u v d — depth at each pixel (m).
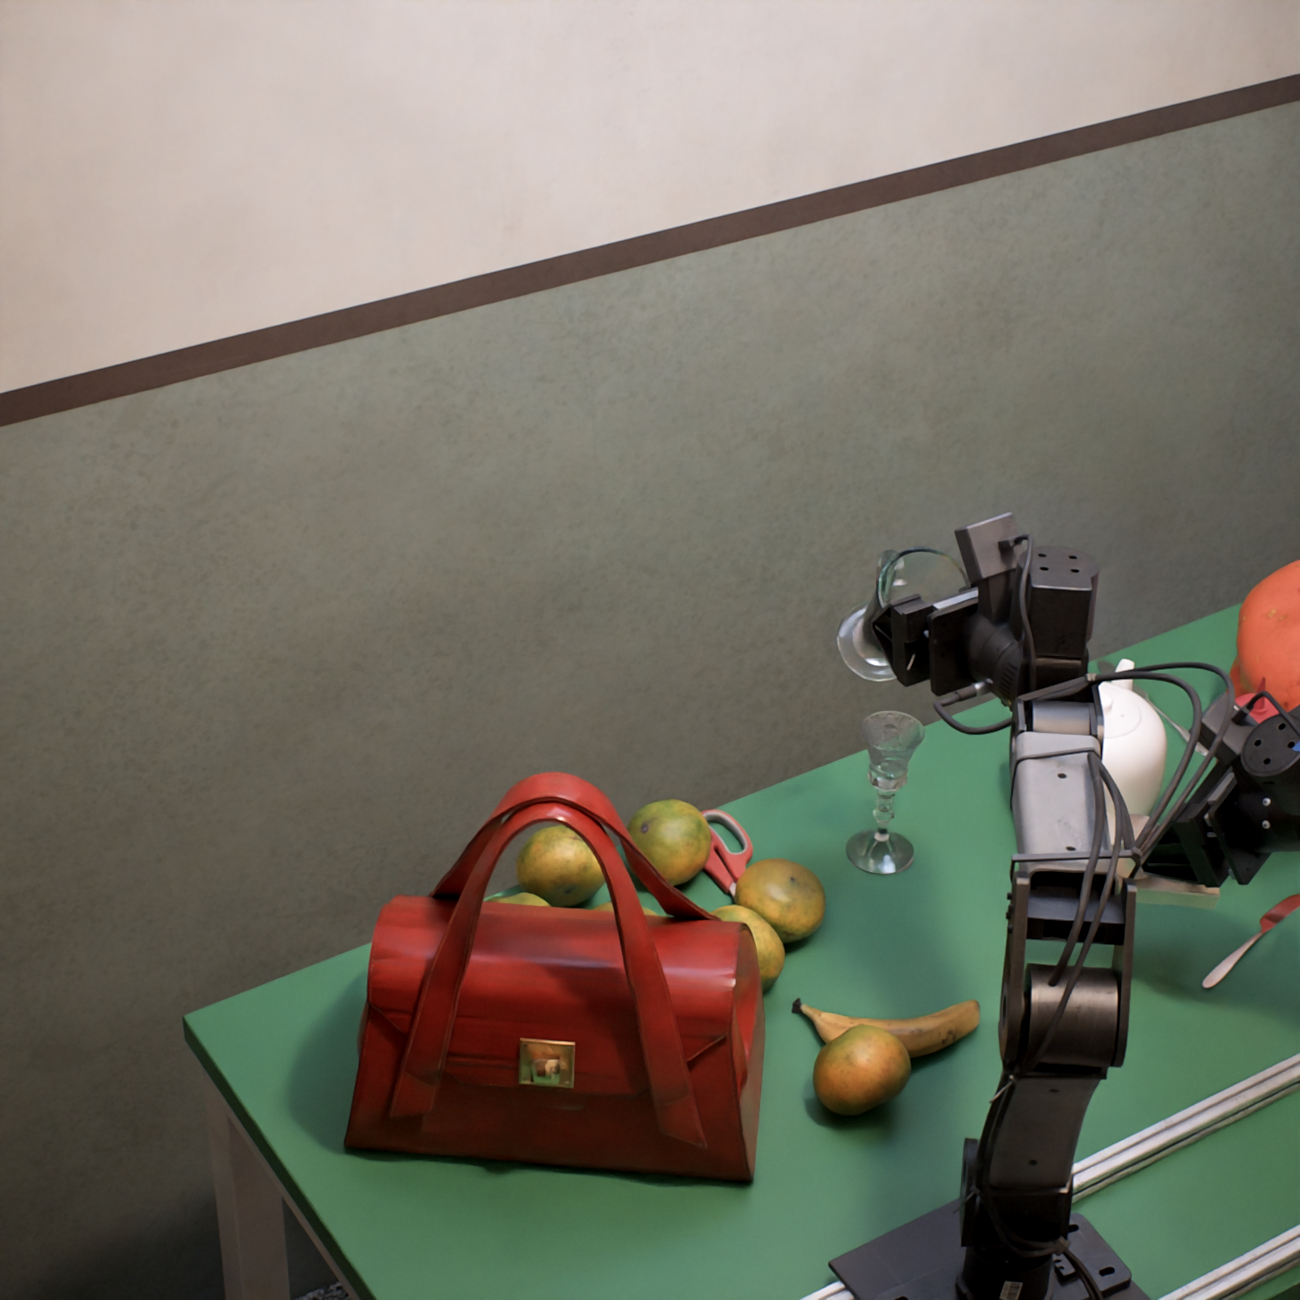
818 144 2.417
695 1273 2.100
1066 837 1.824
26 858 2.400
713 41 2.298
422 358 2.323
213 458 2.269
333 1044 2.284
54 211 2.070
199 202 2.130
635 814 2.441
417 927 2.101
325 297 2.239
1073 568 1.992
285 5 2.075
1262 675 2.485
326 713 2.487
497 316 2.340
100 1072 2.589
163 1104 2.656
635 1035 2.079
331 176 2.179
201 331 2.196
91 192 2.078
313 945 2.642
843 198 2.466
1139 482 2.896
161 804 2.446
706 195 2.384
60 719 2.336
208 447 2.261
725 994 2.065
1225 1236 2.146
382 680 2.500
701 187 2.377
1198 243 2.740
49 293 2.106
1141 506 2.919
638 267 2.389
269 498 2.321
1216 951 2.409
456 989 2.055
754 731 2.799
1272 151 2.722
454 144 2.222
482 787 2.642
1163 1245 2.137
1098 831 1.796
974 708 2.678
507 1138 2.152
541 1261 2.104
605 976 2.072
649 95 2.295
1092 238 2.658
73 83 2.021
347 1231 2.122
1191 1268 2.119
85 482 2.218
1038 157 2.562
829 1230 2.138
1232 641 2.781
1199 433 2.902
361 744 2.530
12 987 2.474
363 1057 2.114
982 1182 1.943
